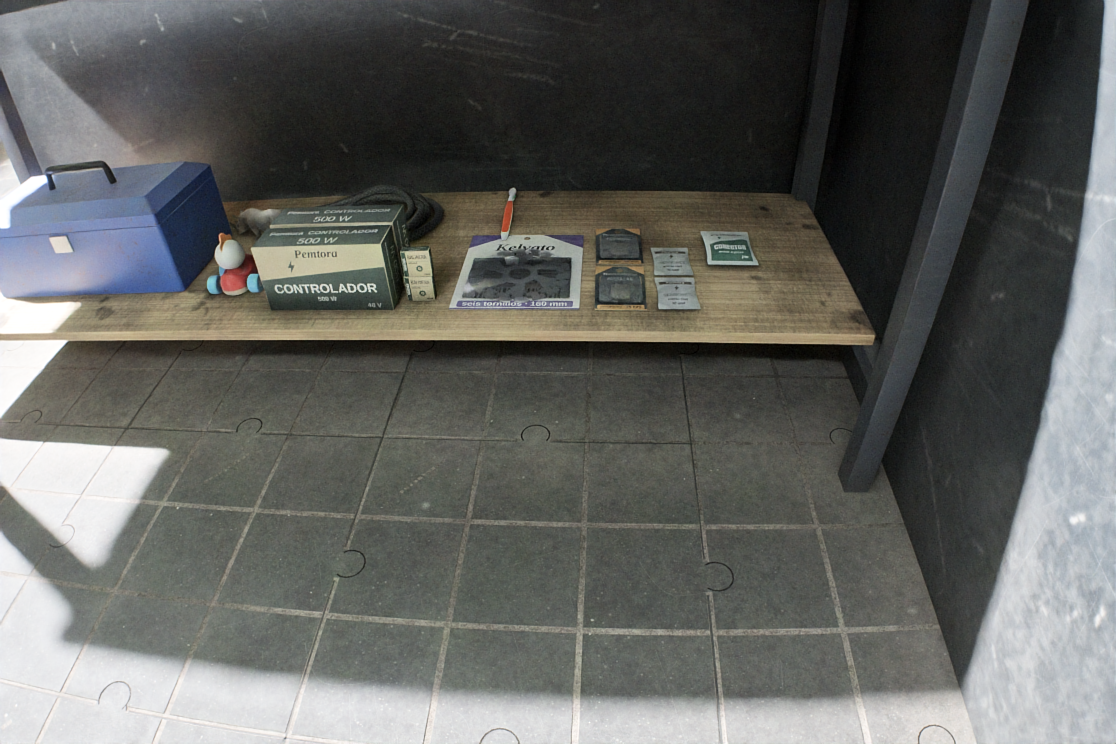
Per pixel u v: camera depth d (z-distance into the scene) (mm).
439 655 799
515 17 1115
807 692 741
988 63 573
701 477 1009
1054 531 574
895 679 743
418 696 757
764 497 973
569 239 1131
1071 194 550
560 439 1082
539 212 1217
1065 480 562
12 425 1139
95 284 1057
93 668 769
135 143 1285
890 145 969
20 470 1047
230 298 1036
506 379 1200
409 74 1187
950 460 793
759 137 1227
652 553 907
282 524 959
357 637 818
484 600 858
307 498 998
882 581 850
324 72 1188
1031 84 599
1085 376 537
